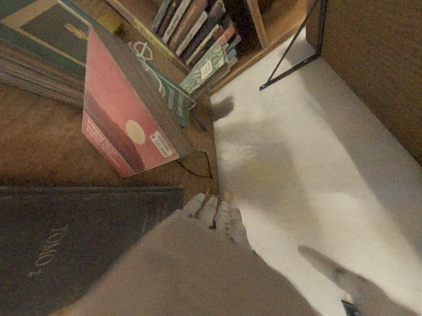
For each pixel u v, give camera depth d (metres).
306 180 0.262
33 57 0.118
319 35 0.274
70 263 0.115
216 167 0.442
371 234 0.188
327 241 0.217
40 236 0.107
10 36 0.105
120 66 0.072
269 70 0.418
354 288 0.055
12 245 0.097
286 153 0.305
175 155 0.087
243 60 0.487
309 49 0.342
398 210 0.179
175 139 0.088
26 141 0.138
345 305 0.182
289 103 0.337
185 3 0.329
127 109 0.088
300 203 0.258
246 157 0.381
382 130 0.210
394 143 0.198
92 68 0.084
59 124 0.163
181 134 0.095
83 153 0.172
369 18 0.161
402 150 0.191
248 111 0.429
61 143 0.158
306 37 0.343
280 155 0.314
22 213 0.104
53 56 0.123
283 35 0.387
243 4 0.432
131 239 0.157
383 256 0.176
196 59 0.478
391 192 0.187
